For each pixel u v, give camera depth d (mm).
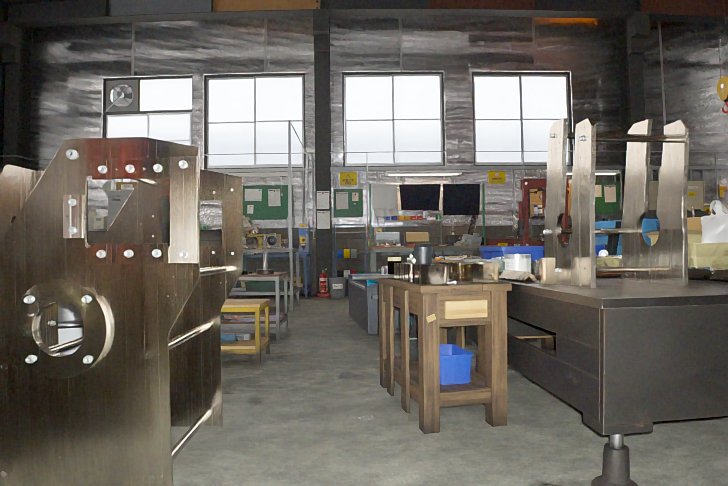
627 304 1424
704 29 8963
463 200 6969
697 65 8954
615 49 8944
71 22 8360
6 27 8208
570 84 9052
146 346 1512
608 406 1430
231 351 3347
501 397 2104
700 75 8952
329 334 4532
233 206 2154
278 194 8847
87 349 1482
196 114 8870
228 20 8893
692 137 8938
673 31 8957
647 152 2030
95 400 1506
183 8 8364
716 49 8961
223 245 2151
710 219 2833
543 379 1854
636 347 1437
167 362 1513
